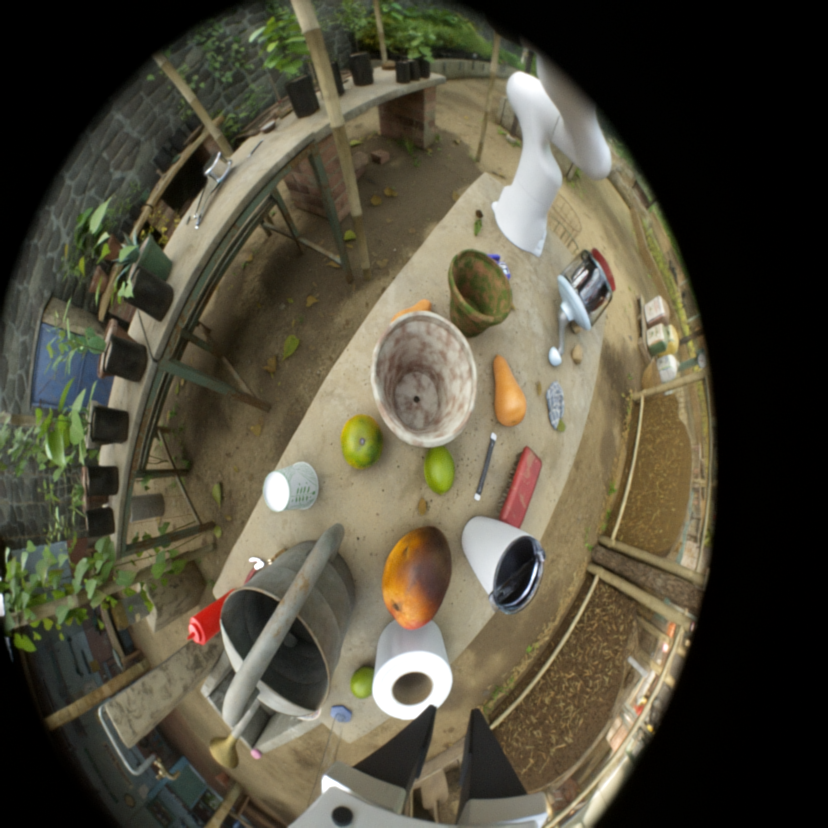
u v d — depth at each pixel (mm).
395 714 300
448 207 954
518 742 518
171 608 961
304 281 1149
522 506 315
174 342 478
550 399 325
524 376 350
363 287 1076
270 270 1207
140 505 1162
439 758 890
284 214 843
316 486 436
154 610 819
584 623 577
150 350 451
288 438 1157
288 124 531
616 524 585
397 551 329
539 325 335
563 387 323
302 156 393
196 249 407
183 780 1342
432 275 392
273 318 1188
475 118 786
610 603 443
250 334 1224
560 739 291
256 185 376
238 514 1229
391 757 54
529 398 348
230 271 1297
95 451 618
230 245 761
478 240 363
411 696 314
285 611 192
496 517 366
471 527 341
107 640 2122
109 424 381
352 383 429
